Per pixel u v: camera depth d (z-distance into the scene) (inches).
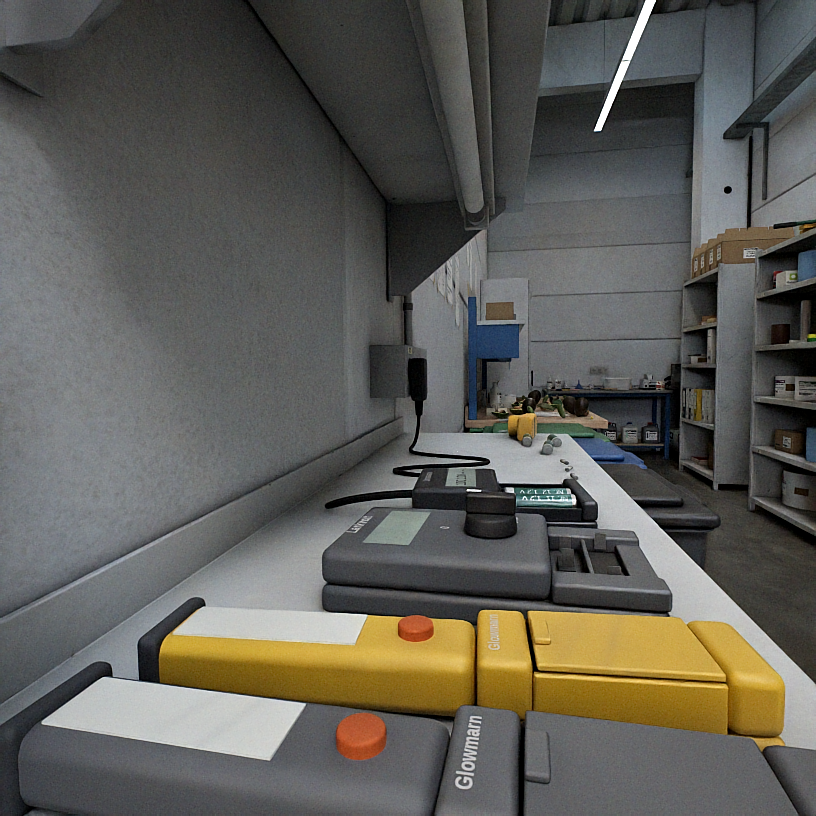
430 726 5.76
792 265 163.40
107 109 10.29
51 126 9.01
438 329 64.82
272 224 17.72
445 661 7.14
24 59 8.22
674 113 277.43
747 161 227.58
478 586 9.81
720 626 7.70
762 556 130.10
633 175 282.71
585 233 288.65
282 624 8.03
